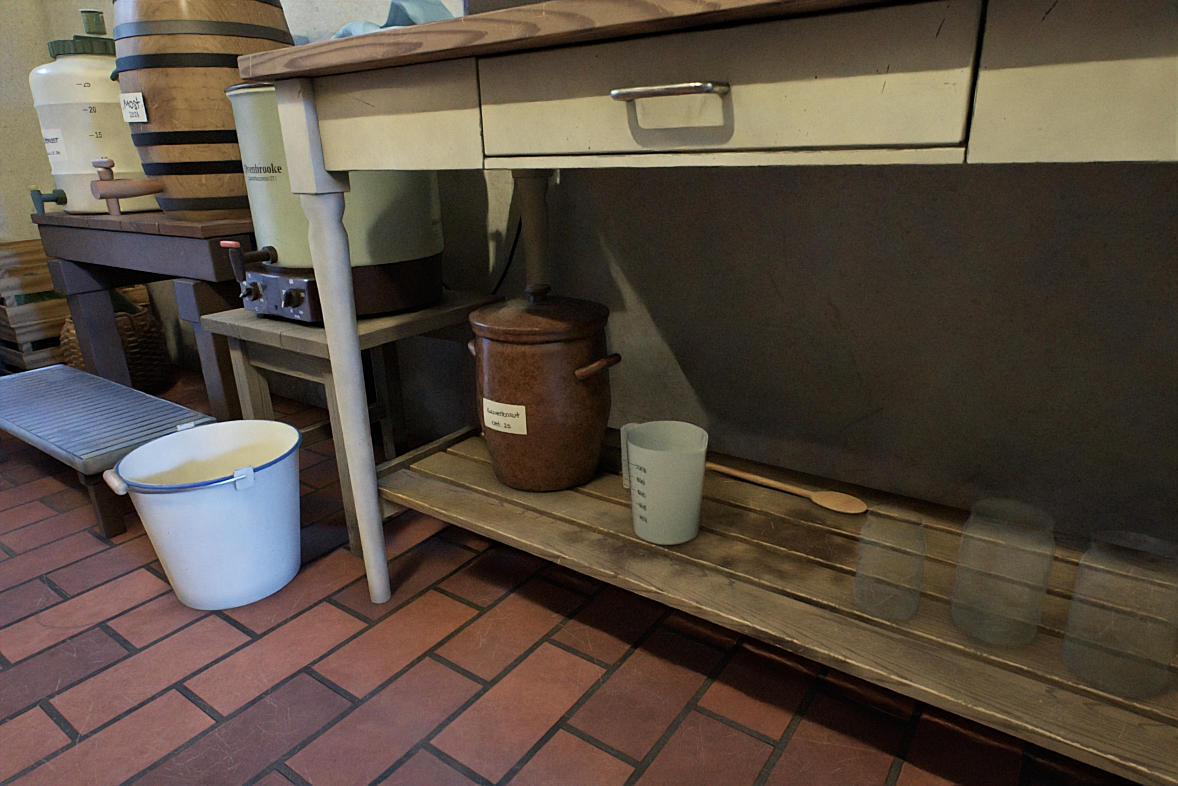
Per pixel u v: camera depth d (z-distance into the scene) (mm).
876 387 1198
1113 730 664
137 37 1429
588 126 728
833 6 564
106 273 1967
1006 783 857
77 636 1173
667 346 1415
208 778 897
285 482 1237
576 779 880
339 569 1341
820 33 578
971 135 540
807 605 856
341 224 1042
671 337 1404
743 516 1065
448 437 1521
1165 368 965
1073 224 979
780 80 607
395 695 1025
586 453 1147
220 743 950
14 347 2546
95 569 1365
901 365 1165
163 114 1463
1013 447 1102
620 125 706
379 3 1600
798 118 607
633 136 702
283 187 1235
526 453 1117
